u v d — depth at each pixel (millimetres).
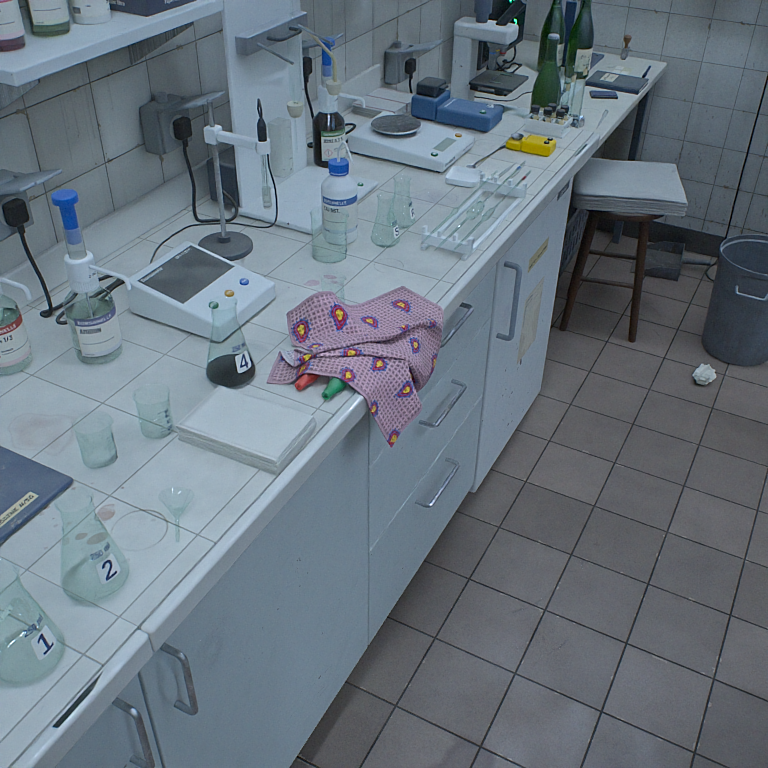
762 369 2991
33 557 1100
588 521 2403
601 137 2666
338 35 1985
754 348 2951
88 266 1340
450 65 2965
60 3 1301
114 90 1626
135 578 1075
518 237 1886
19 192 1323
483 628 2112
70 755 1006
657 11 3222
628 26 3298
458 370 1912
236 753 1440
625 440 2680
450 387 1896
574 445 2657
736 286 2833
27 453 1255
